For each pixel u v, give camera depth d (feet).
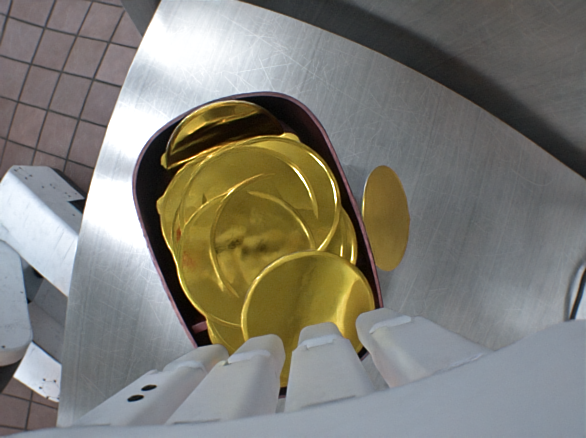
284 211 0.622
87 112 3.374
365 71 0.858
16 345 1.558
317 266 0.617
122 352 0.825
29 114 3.233
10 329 1.616
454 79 0.950
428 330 0.207
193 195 0.611
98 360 0.815
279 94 0.634
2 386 1.585
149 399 0.183
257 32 0.803
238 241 0.610
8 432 3.521
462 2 0.583
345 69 0.849
